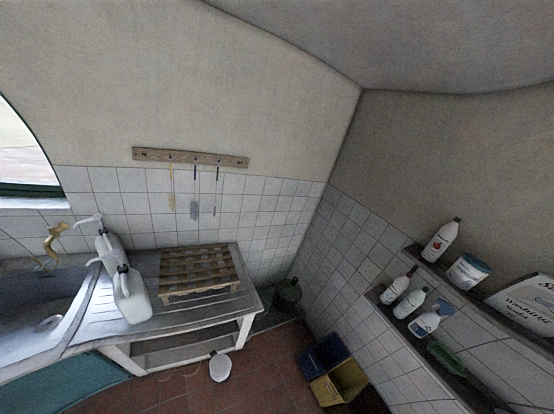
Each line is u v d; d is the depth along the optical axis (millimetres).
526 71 436
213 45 633
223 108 818
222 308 873
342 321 1325
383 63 650
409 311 758
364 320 1139
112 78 538
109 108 588
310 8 454
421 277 820
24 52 436
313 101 1000
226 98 796
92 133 603
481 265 510
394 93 895
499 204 534
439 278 594
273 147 1070
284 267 1962
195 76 680
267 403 1050
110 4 446
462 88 570
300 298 1861
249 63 741
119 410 813
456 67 481
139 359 897
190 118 777
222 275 913
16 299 704
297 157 1193
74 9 430
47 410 680
